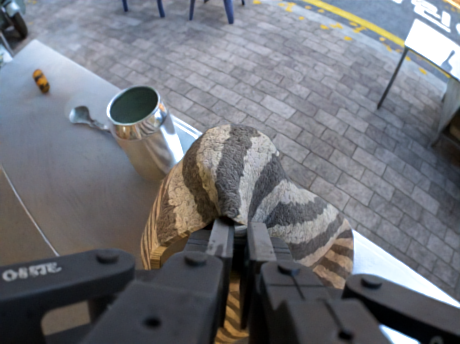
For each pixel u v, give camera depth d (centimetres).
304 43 187.0
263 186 10.9
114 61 184.9
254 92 164.0
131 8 224.1
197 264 5.7
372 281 5.2
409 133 150.1
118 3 233.3
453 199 129.6
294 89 164.9
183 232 10.7
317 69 173.6
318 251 17.0
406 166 139.8
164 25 203.3
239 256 9.1
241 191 10.1
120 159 37.1
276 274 5.8
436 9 241.4
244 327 7.0
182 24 202.3
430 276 111.9
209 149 11.0
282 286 5.2
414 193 132.4
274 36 190.8
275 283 5.3
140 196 34.6
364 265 30.0
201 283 5.0
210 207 10.8
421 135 149.5
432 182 134.9
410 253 118.2
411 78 173.2
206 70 174.1
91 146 38.4
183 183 11.3
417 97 164.3
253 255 7.0
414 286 28.2
